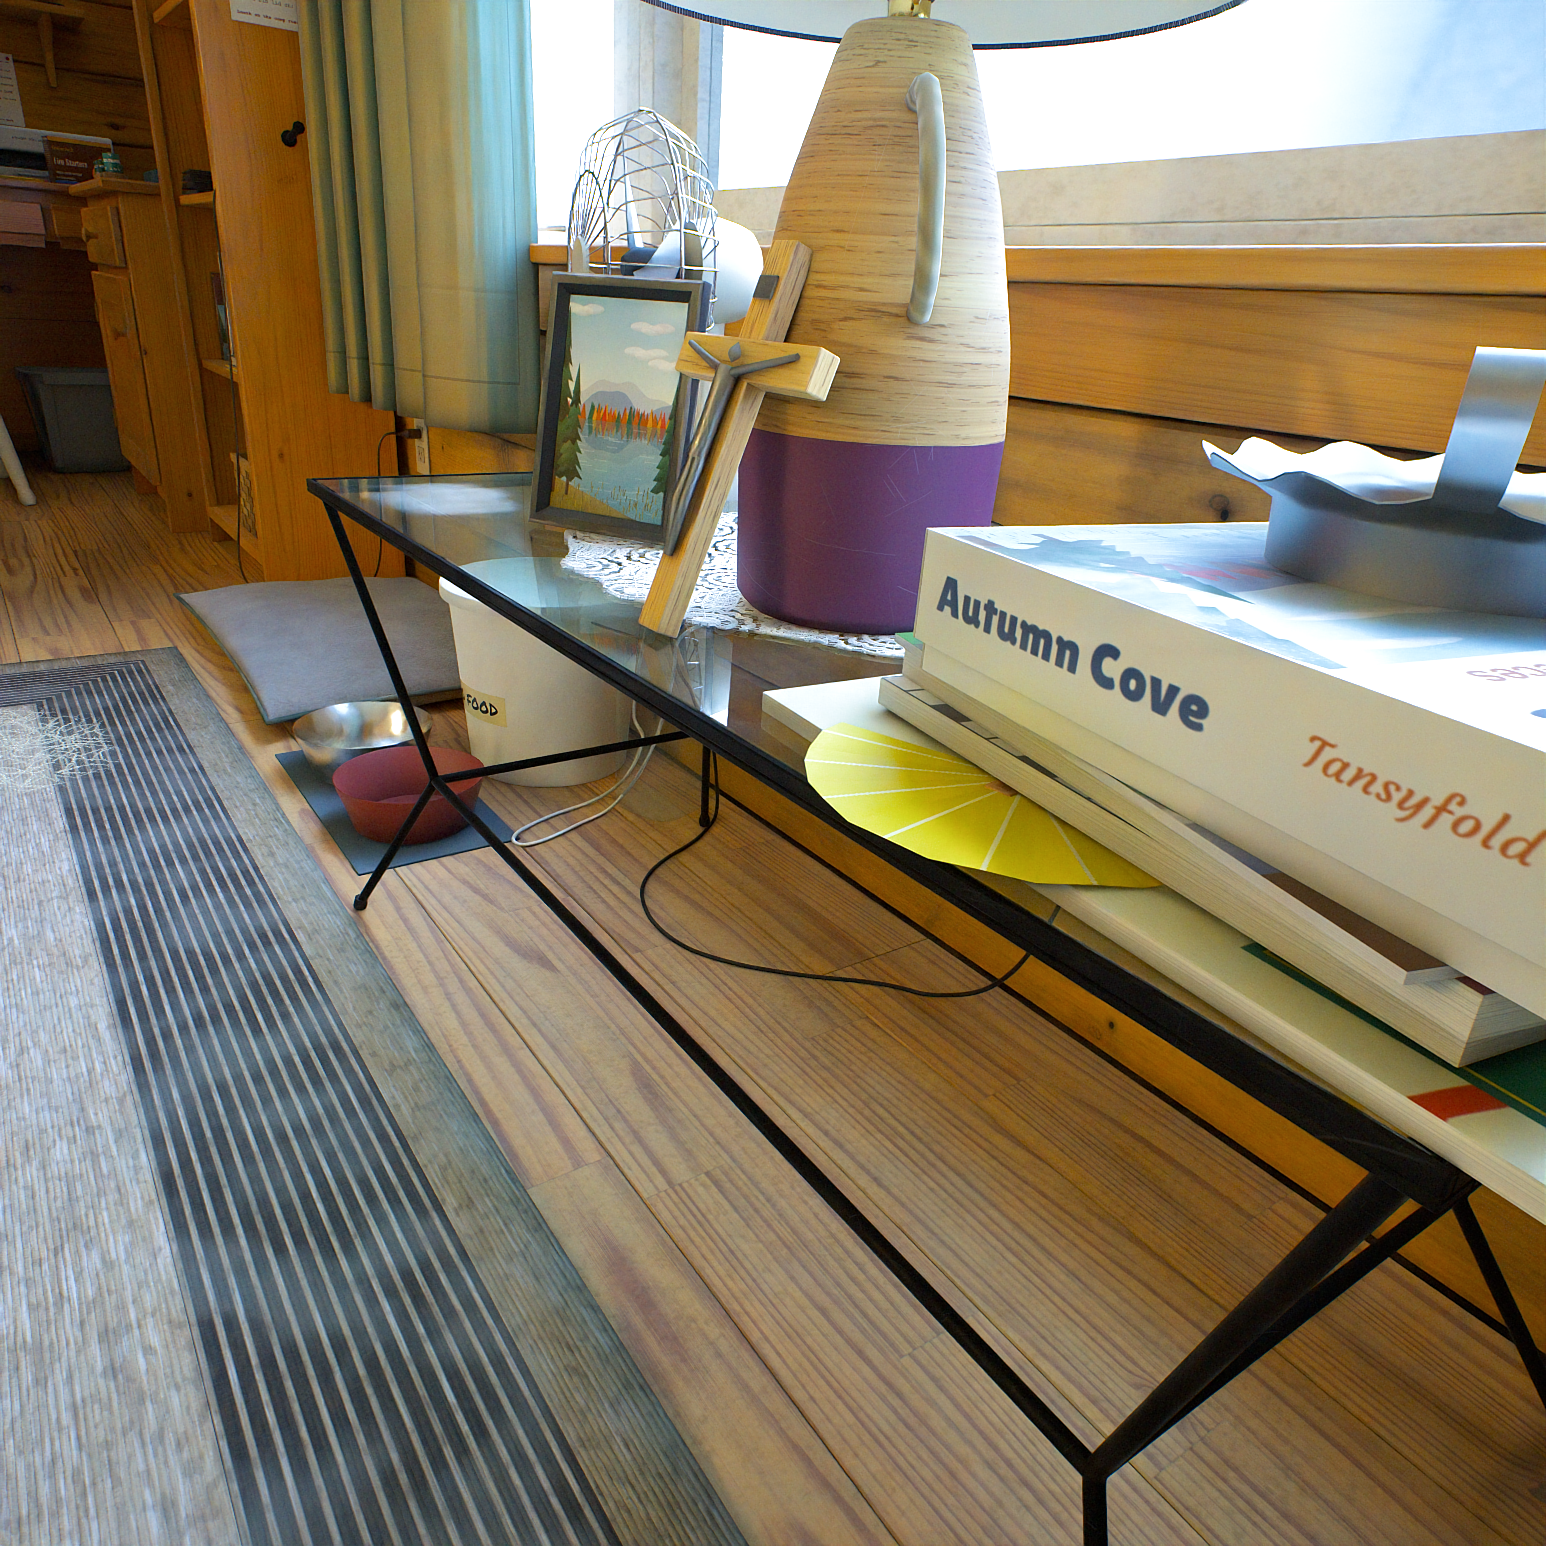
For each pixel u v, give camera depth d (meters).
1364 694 0.265
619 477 0.822
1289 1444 0.663
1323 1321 0.745
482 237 1.516
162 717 1.582
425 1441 0.626
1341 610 0.340
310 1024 0.961
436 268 1.544
